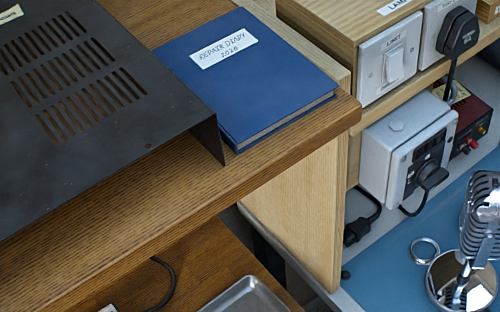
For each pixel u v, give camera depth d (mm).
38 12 593
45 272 489
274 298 931
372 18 633
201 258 1021
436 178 734
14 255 501
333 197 773
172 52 611
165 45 619
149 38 649
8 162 477
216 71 588
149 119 488
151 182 533
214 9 667
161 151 553
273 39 607
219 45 609
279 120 544
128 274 1016
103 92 512
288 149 539
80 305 989
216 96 568
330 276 917
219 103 562
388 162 710
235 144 532
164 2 684
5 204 452
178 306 972
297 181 839
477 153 1089
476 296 903
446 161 775
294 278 1491
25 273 490
